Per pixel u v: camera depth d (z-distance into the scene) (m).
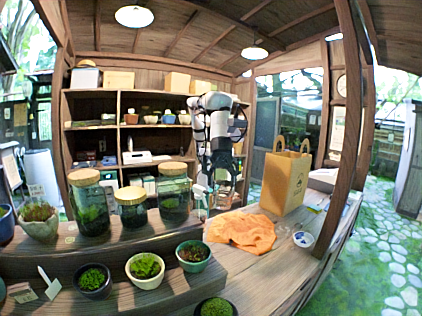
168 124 1.686
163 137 2.009
